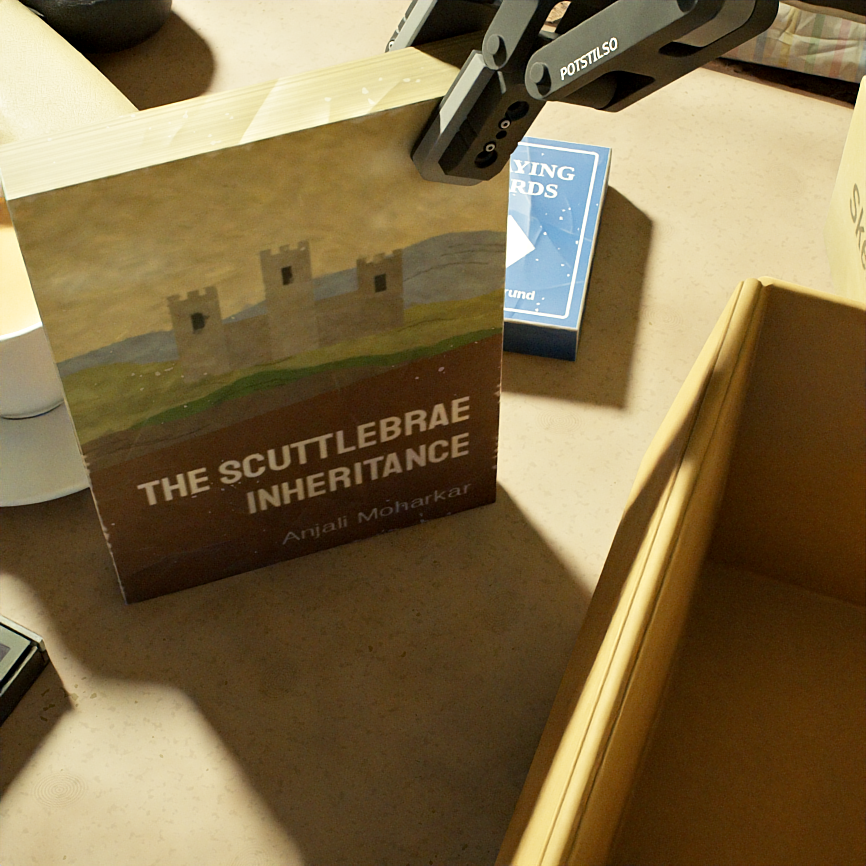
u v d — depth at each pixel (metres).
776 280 0.486
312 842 0.551
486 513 0.620
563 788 0.402
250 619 0.596
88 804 0.558
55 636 0.592
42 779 0.563
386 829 0.553
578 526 0.617
